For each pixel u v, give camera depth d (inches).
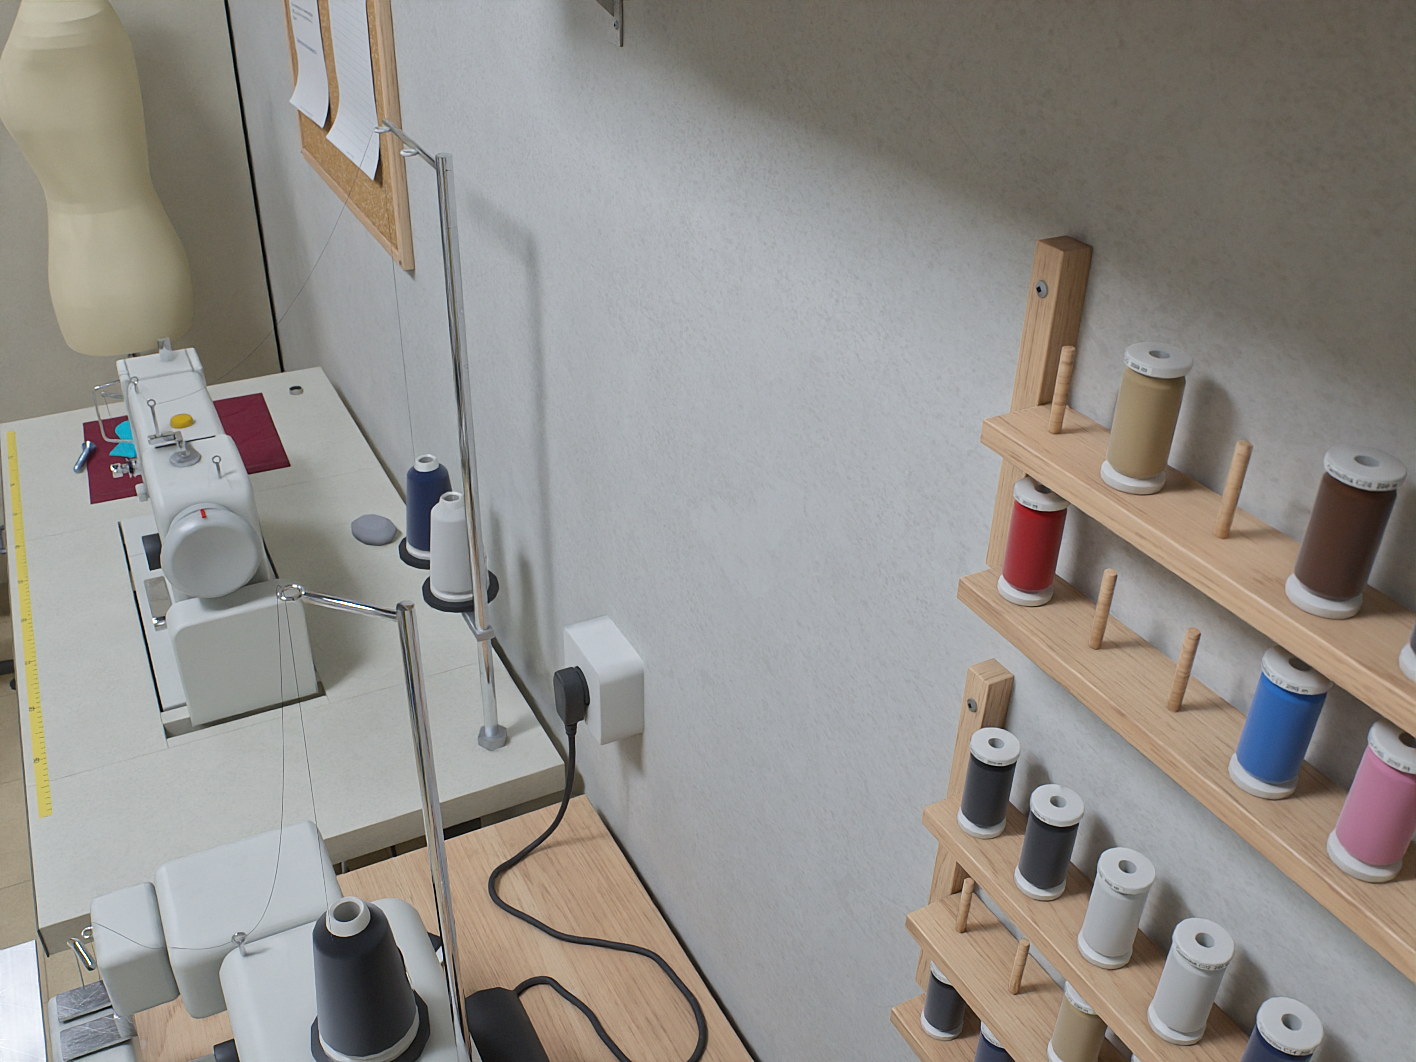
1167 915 23.36
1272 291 18.22
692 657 41.73
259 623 55.45
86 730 56.13
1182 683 20.03
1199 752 19.50
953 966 27.15
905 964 33.17
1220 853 21.75
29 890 86.83
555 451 49.75
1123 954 22.92
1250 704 20.40
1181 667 19.91
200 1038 43.49
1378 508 15.98
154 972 36.08
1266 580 17.67
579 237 42.34
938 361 25.96
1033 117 21.84
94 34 79.90
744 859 41.66
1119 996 22.53
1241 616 17.61
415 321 65.86
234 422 82.71
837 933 36.51
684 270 35.69
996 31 22.16
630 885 50.31
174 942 35.17
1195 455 20.29
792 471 32.67
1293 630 16.83
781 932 40.25
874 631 30.76
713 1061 43.42
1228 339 19.15
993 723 26.47
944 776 29.36
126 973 35.61
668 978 46.43
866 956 35.14
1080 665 21.37
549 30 40.63
